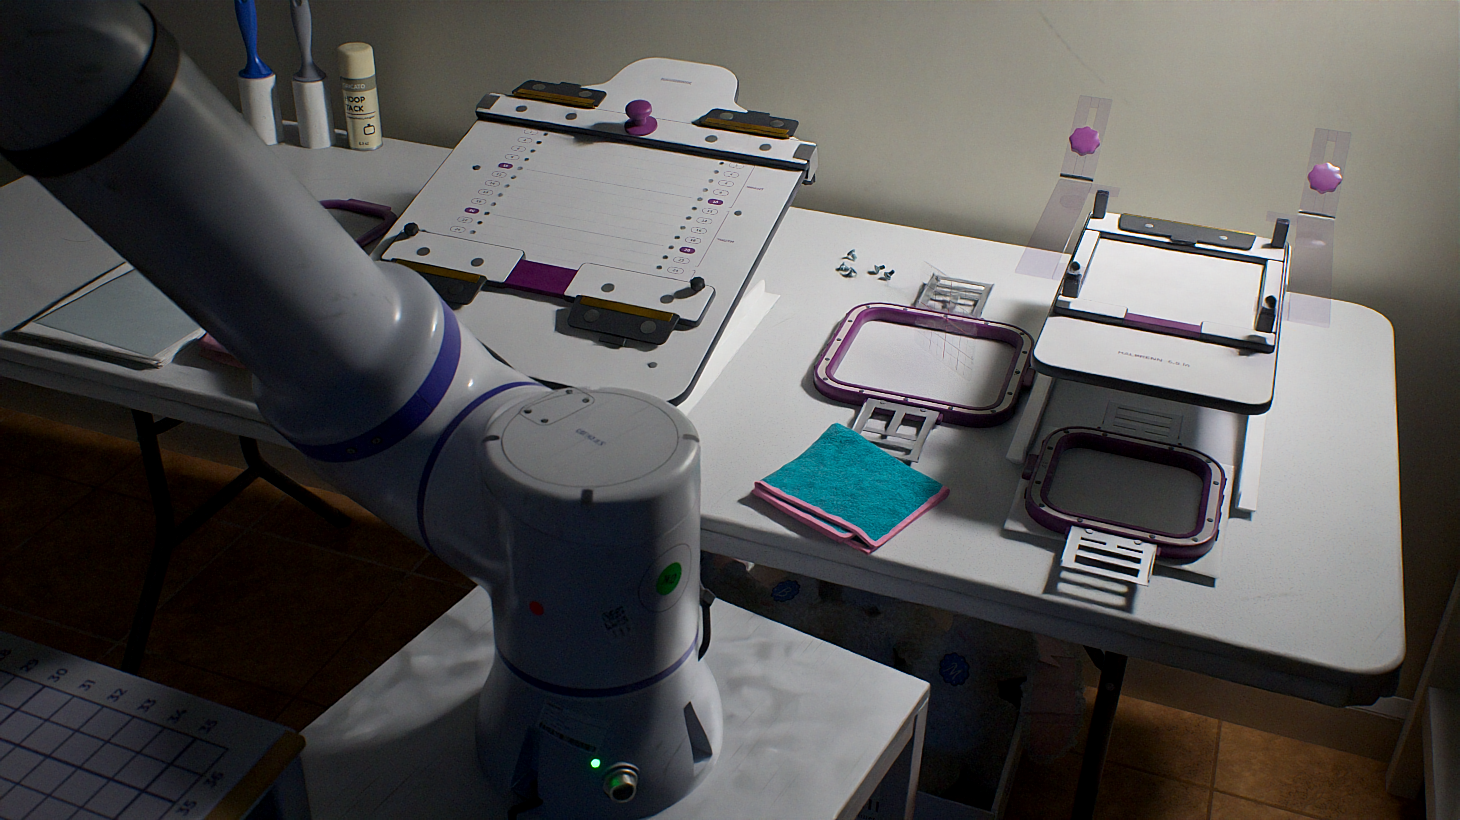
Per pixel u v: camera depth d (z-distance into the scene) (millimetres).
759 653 1257
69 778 912
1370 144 1741
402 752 1145
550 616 1012
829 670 1240
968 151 1927
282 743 946
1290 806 2064
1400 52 1680
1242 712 2191
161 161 844
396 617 2374
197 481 2695
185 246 887
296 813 990
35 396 2847
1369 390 1609
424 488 1063
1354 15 1678
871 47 1904
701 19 1971
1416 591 2006
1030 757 2135
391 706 1190
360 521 2599
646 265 1555
